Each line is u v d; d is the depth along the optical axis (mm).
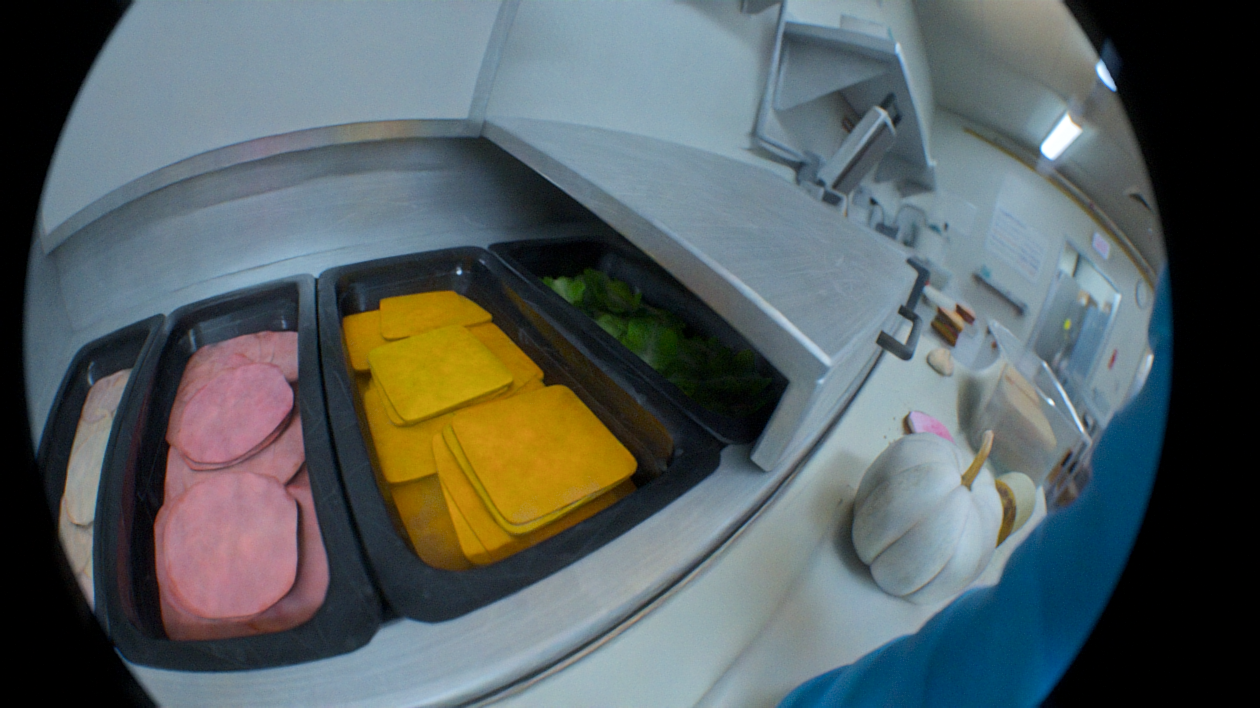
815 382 149
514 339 319
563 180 259
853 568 142
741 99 664
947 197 2762
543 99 443
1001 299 2434
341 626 78
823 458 217
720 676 99
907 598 107
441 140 349
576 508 188
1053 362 2403
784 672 97
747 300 170
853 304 212
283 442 172
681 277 198
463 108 306
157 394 125
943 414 287
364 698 59
